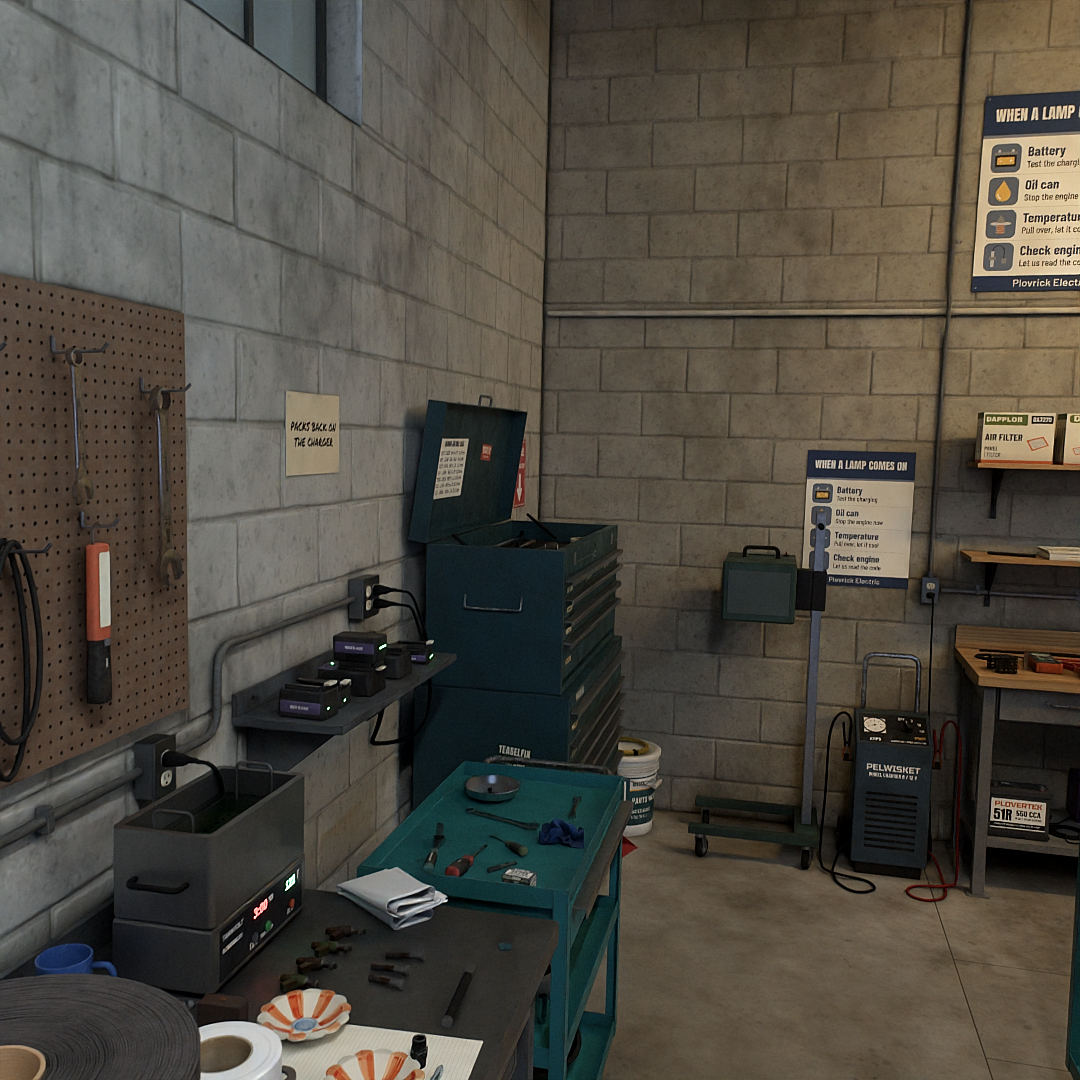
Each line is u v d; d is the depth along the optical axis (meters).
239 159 2.236
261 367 2.366
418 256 3.313
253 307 2.320
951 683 4.733
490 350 4.150
